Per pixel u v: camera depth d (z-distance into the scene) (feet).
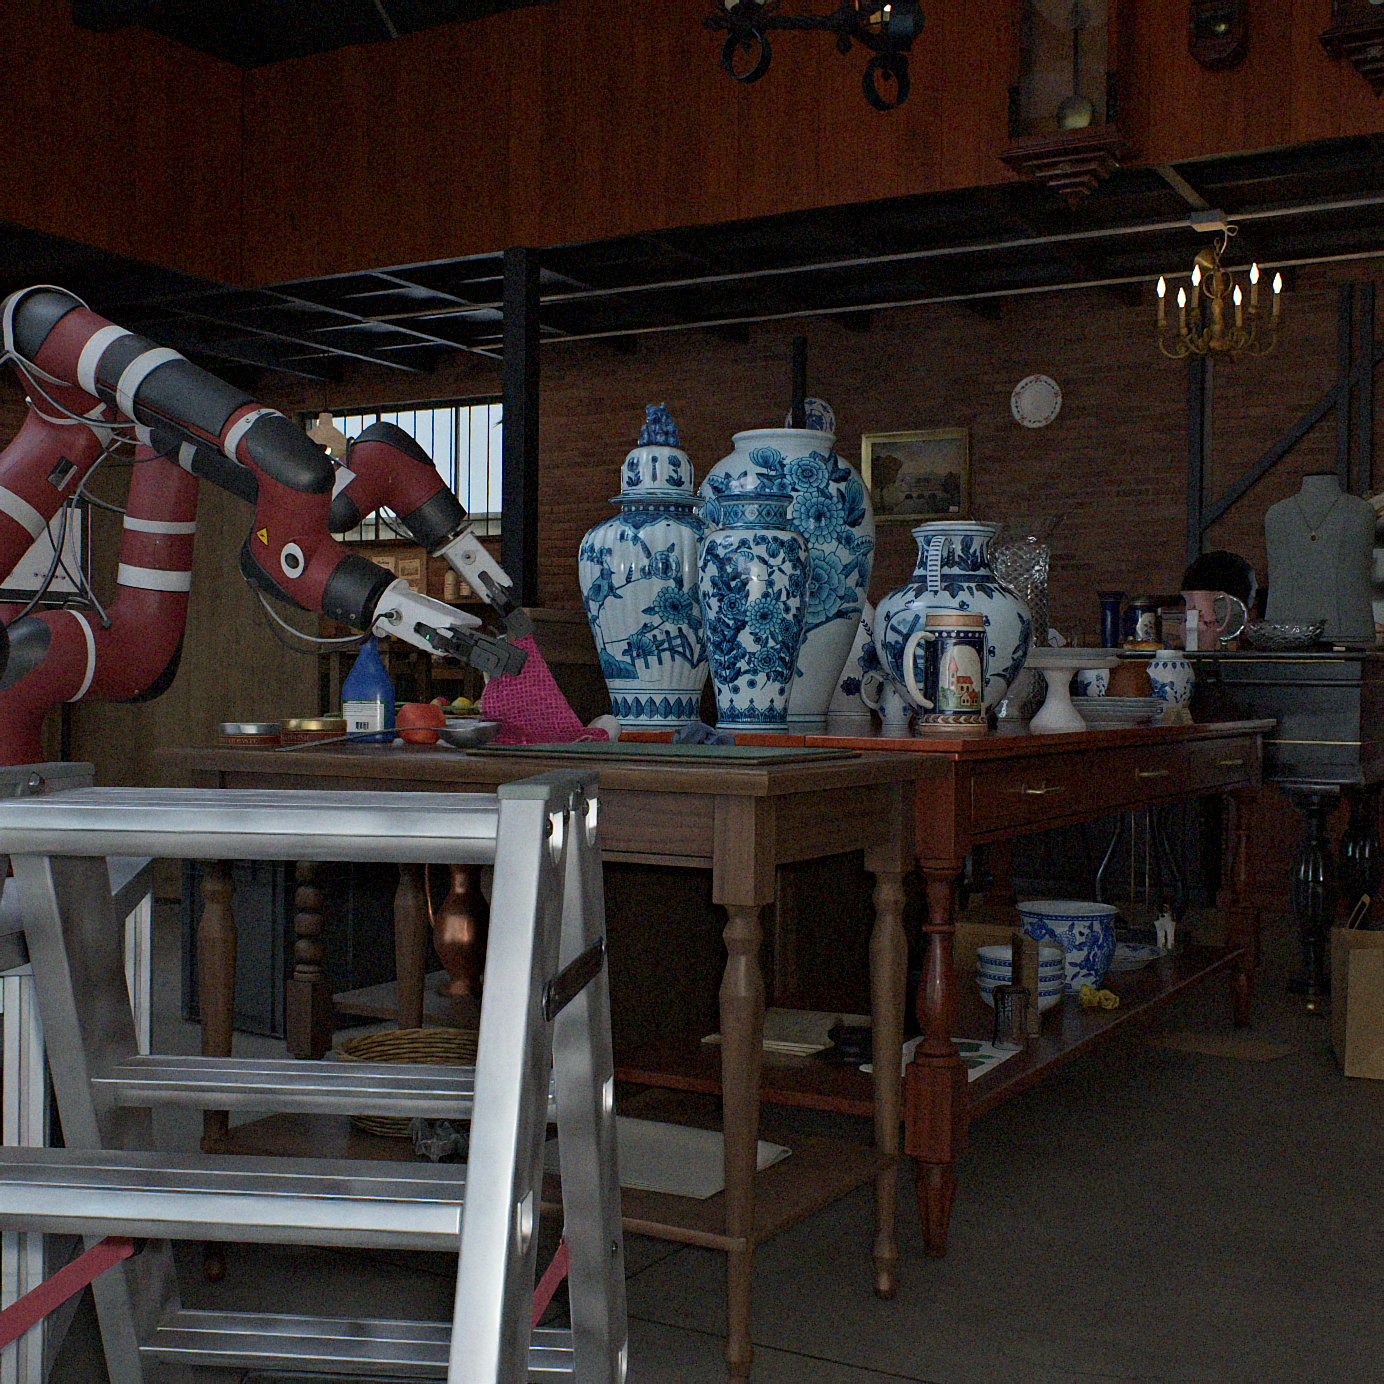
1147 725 11.426
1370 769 14.537
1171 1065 12.758
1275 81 16.840
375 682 8.800
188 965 14.062
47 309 6.910
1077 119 17.604
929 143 18.585
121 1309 4.675
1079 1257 8.461
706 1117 11.096
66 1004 4.336
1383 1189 9.661
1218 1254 8.527
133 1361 4.737
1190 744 12.400
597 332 27.230
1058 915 11.815
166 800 3.942
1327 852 14.674
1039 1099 11.671
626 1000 10.374
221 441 6.684
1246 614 17.543
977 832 8.856
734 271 22.535
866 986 12.141
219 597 20.827
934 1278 8.140
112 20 20.841
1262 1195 9.523
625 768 6.704
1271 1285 8.094
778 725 8.951
